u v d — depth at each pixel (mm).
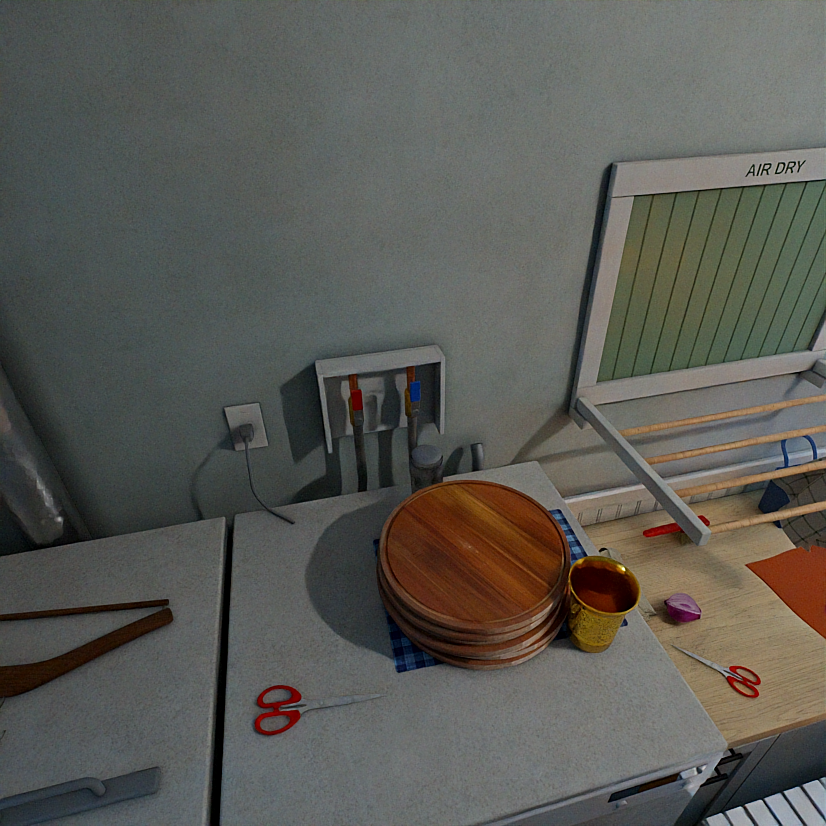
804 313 1338
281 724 772
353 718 777
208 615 922
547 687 809
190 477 1179
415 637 823
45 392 998
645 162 1011
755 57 972
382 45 827
